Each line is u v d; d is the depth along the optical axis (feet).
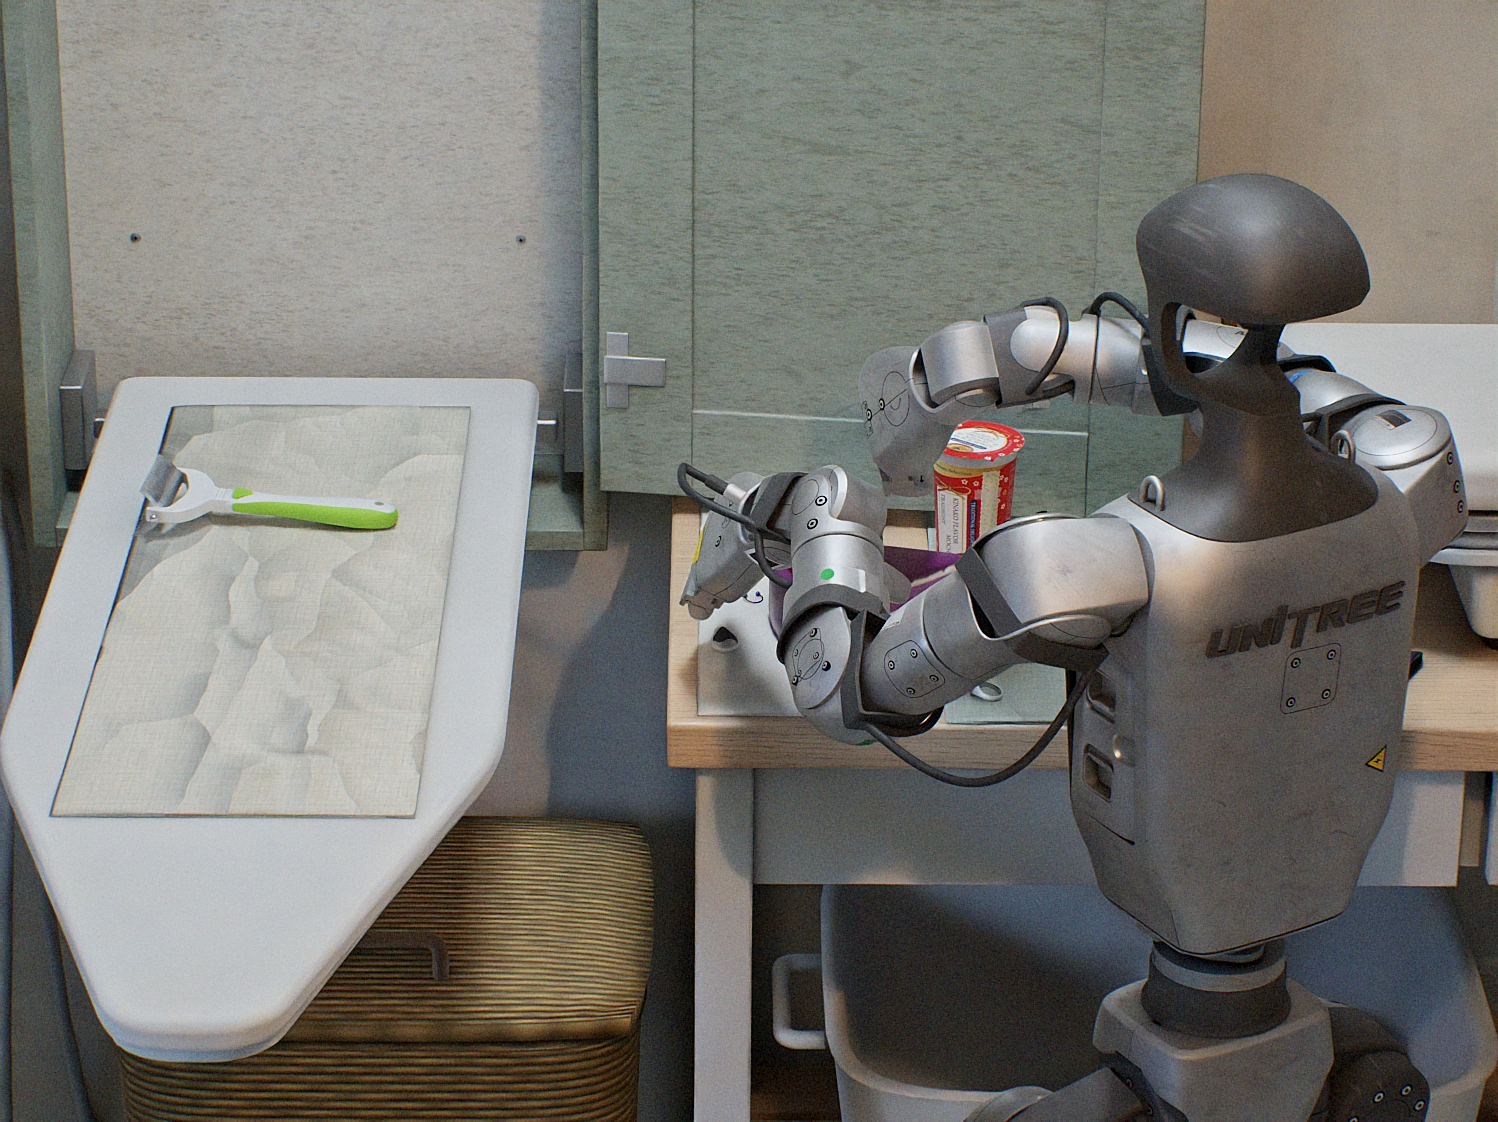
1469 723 10.006
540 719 12.007
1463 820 10.305
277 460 10.879
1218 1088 9.245
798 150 10.608
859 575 9.294
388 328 11.500
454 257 11.422
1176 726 8.792
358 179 11.333
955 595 8.803
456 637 9.980
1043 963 11.931
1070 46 10.417
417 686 9.720
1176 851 8.920
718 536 9.837
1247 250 8.542
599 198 10.713
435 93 11.242
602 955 11.023
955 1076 12.017
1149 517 8.769
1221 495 8.757
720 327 10.818
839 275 10.724
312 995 8.693
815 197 10.651
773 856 10.212
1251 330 8.745
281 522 10.535
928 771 8.932
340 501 10.487
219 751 9.429
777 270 10.739
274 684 9.730
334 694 9.684
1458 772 10.143
